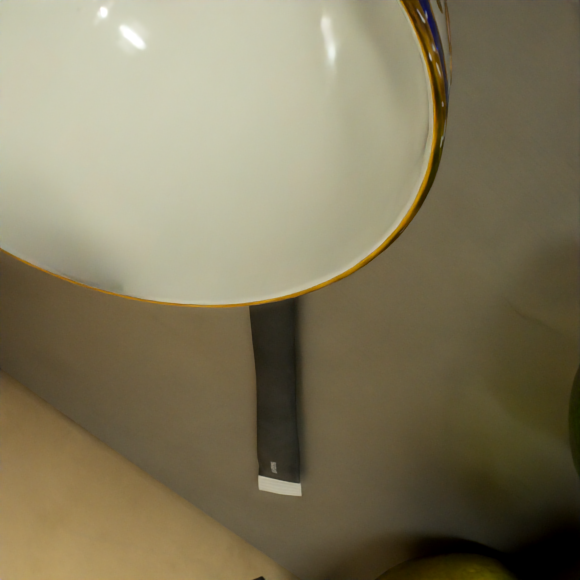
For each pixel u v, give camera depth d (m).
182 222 0.236
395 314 0.303
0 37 0.234
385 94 0.219
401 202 0.199
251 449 0.361
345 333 0.313
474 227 0.275
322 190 0.226
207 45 0.243
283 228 0.228
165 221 0.237
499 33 0.236
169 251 0.233
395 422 0.334
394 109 0.216
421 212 0.276
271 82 0.239
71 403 0.367
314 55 0.234
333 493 0.367
